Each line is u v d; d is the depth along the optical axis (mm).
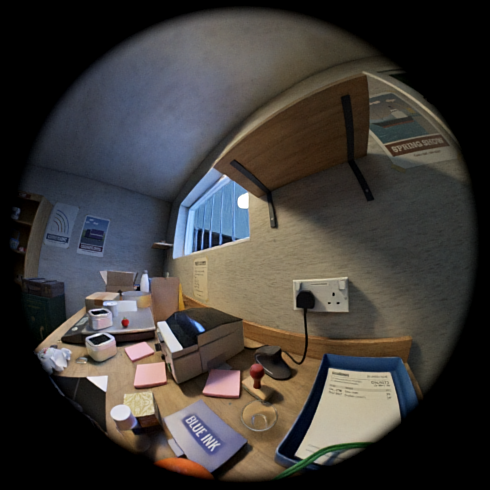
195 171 1266
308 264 310
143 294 643
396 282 143
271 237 411
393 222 163
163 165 1097
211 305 595
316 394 107
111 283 529
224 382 164
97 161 656
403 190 138
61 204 480
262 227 444
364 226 217
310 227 321
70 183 552
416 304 93
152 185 1382
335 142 199
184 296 832
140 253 1405
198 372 182
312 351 227
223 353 245
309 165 293
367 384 71
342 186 261
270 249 406
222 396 129
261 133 210
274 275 379
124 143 650
